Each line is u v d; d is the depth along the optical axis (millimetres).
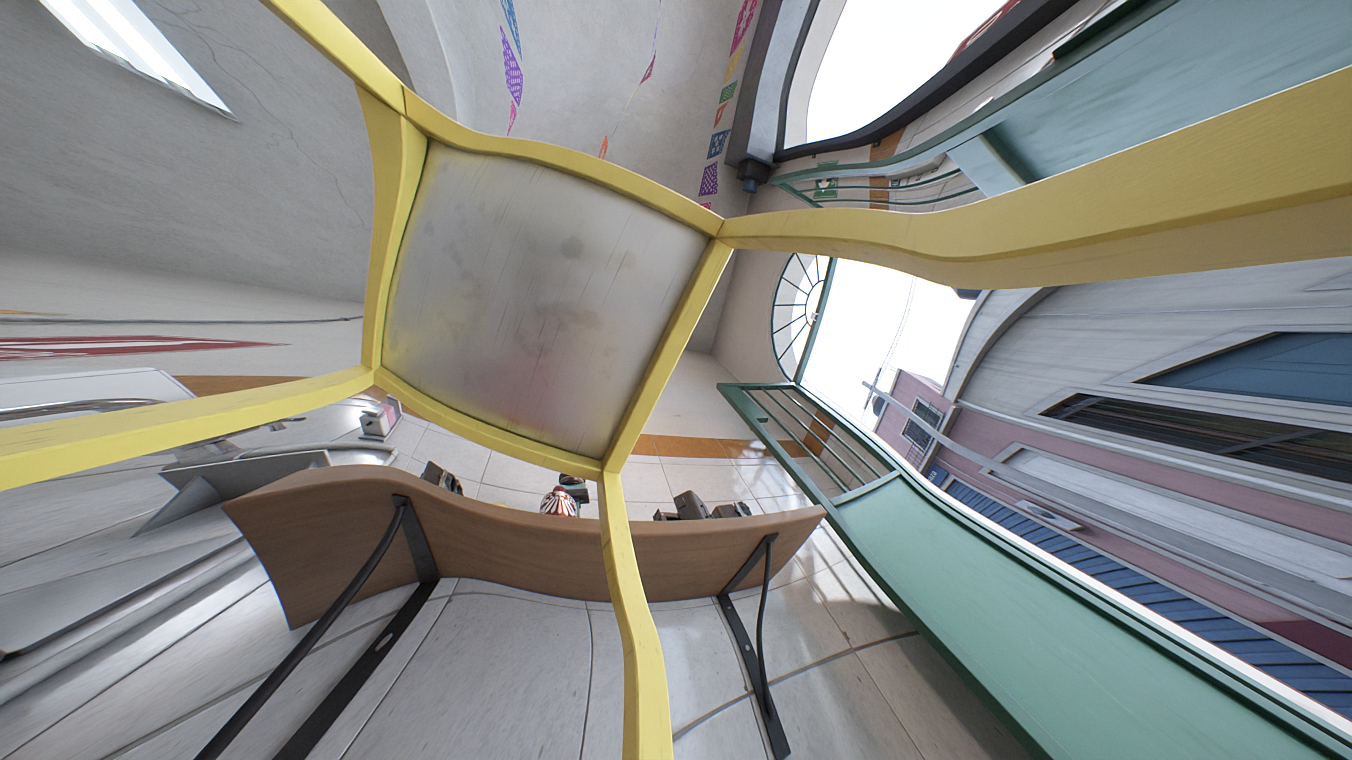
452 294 294
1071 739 362
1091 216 57
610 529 293
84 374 638
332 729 312
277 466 483
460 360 321
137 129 1493
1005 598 466
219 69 1445
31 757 335
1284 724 451
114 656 371
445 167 229
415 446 740
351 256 1722
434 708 313
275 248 1657
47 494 524
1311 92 53
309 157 1537
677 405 1641
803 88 1664
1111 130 448
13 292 1160
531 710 314
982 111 424
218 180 1550
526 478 855
